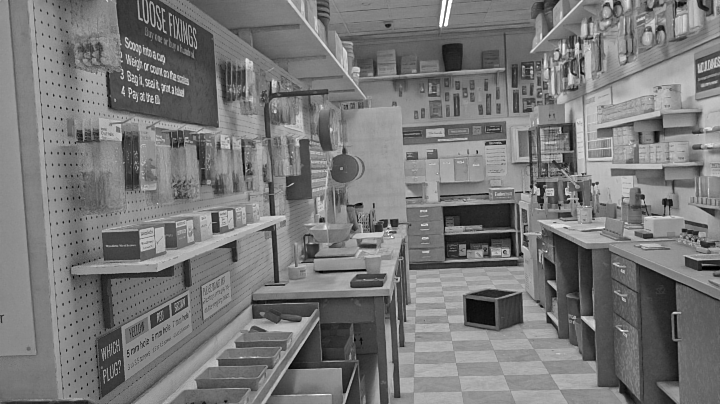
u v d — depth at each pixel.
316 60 4.206
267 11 2.866
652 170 4.561
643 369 3.488
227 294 2.569
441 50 9.328
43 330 1.370
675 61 4.280
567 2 6.041
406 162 9.241
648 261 3.250
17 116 1.349
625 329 3.699
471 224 9.424
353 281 2.934
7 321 1.372
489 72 9.220
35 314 1.370
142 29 1.875
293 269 3.256
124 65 1.747
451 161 9.171
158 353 1.884
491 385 4.205
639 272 3.471
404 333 5.332
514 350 4.951
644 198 4.514
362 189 6.831
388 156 6.787
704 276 2.760
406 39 9.357
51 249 1.377
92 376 1.518
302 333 2.458
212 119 2.477
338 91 5.841
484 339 5.303
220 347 2.411
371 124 6.787
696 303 2.711
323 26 4.106
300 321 2.762
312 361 2.866
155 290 1.897
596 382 4.154
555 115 7.105
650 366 3.484
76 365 1.452
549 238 5.329
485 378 4.347
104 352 1.570
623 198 5.047
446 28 9.013
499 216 9.379
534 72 9.216
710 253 3.333
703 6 3.409
